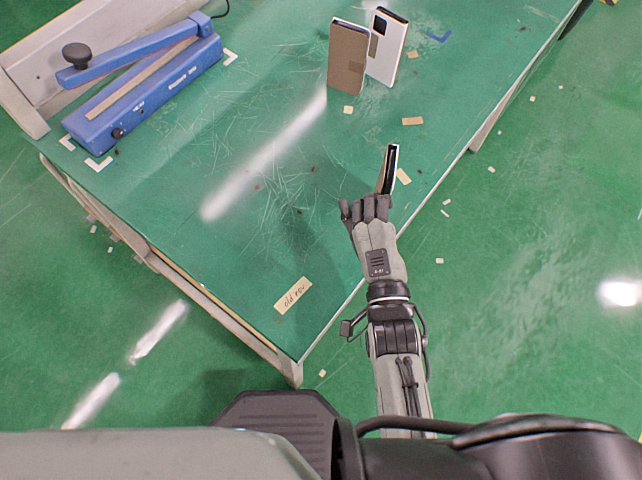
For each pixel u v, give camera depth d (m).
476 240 1.732
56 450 0.131
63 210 1.727
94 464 0.126
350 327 0.680
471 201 1.809
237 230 0.834
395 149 0.729
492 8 1.133
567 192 1.844
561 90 2.093
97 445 0.133
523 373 1.517
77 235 1.683
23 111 0.843
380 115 0.966
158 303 1.580
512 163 1.898
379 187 0.746
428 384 1.491
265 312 0.768
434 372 1.509
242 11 1.095
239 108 0.961
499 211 1.793
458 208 1.792
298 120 0.952
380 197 0.674
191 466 0.126
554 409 1.469
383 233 0.640
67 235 1.682
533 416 0.179
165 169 0.887
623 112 2.047
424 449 0.161
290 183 0.883
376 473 0.146
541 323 1.596
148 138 0.919
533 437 0.154
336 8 1.112
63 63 0.848
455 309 1.608
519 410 1.464
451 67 1.037
